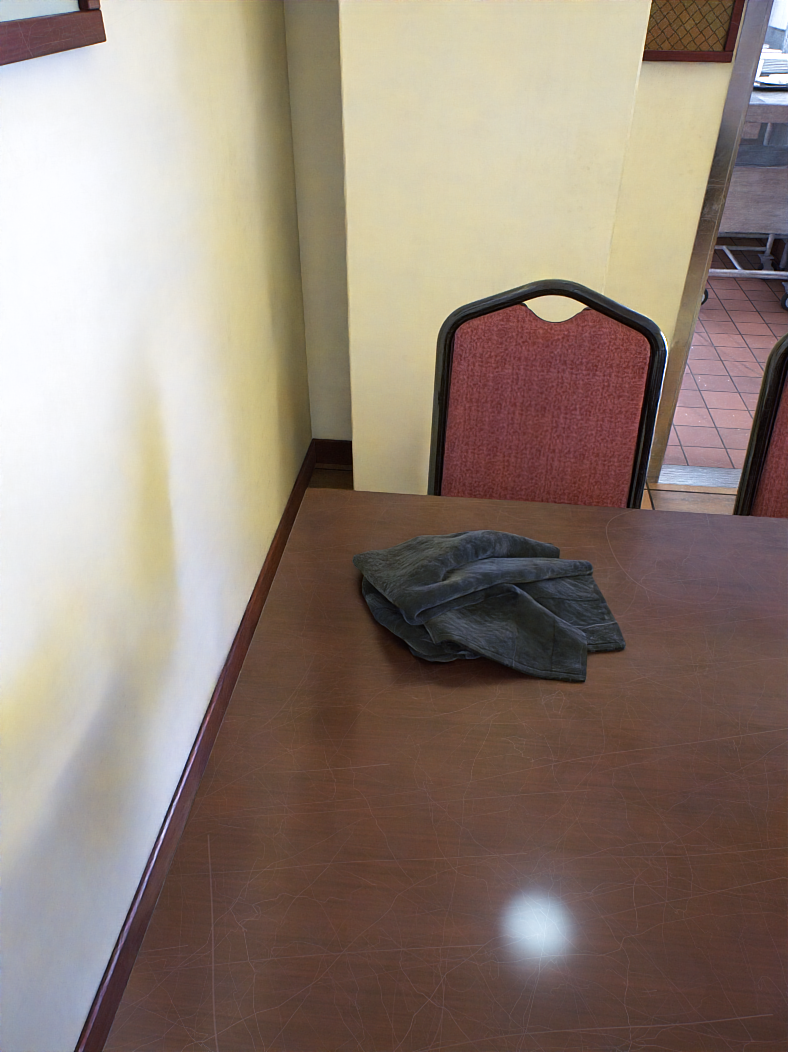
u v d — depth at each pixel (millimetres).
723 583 990
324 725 804
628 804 732
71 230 988
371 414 2070
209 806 727
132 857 1322
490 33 1547
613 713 820
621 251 2148
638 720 812
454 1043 571
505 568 925
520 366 1364
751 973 612
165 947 624
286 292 2116
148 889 1373
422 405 2039
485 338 1356
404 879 671
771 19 4830
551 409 1385
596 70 1565
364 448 2133
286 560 1020
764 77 3874
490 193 1720
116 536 1177
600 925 641
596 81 1576
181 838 700
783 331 3593
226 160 1556
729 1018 586
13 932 965
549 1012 588
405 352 1958
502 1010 589
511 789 744
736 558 1031
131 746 1286
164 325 1303
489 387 1387
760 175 3444
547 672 859
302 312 2327
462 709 822
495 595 916
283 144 1980
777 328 3621
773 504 1402
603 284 1811
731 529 1083
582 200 1709
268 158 1853
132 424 1206
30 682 964
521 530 1077
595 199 1705
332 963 615
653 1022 583
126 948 1292
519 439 1415
